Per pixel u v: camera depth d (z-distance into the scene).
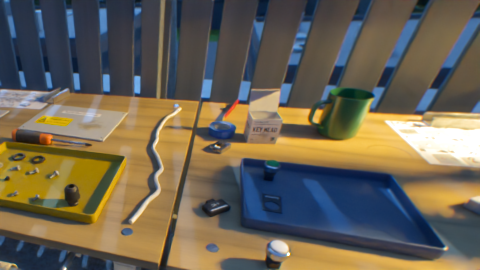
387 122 0.752
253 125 0.676
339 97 0.652
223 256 0.439
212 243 0.459
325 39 0.856
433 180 0.557
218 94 1.032
